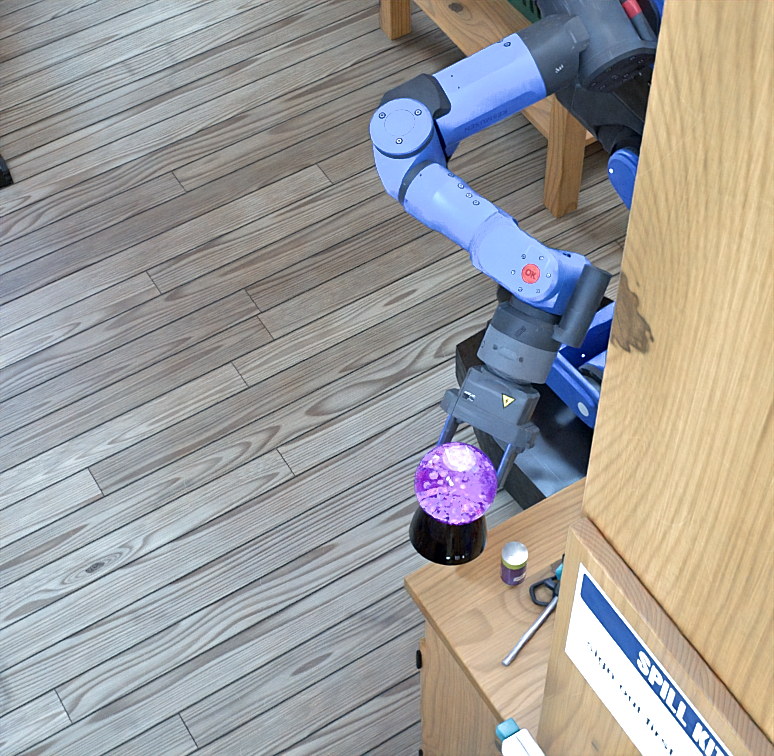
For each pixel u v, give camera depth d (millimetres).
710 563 896
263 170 3466
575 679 1174
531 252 1662
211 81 3651
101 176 3468
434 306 3211
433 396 3070
